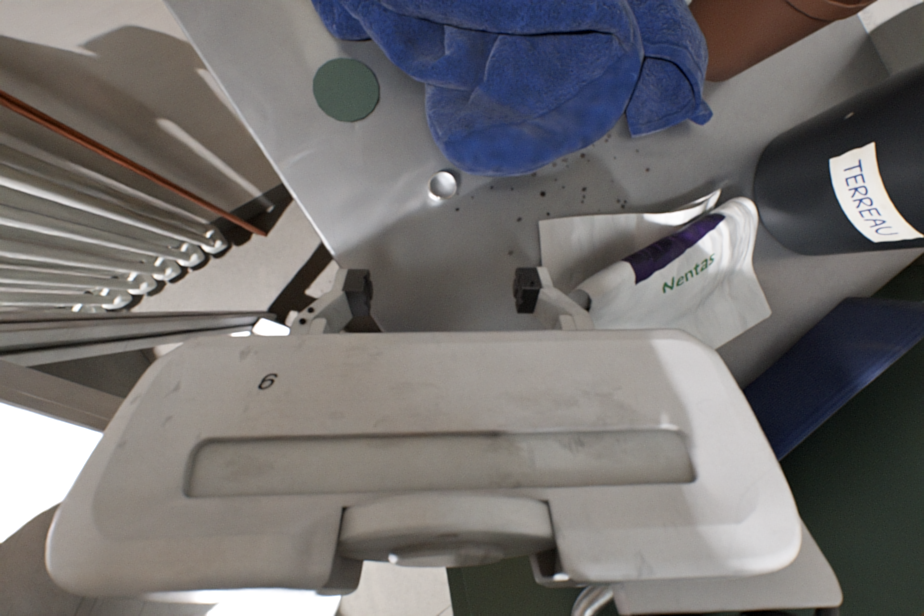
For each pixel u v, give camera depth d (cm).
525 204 24.7
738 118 27.6
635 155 26.1
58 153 46.5
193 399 10.4
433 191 23.7
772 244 27.7
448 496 7.5
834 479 22.8
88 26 36.2
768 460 9.5
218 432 9.8
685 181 26.7
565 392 10.8
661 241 21.4
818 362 25.2
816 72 28.8
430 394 10.7
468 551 8.2
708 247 22.2
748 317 26.5
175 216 66.1
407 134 23.5
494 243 24.3
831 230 23.9
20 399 21.6
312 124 22.6
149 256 72.6
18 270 51.0
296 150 22.4
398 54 21.3
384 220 23.1
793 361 26.5
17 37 33.8
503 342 12.0
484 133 21.0
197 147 59.8
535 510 8.1
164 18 39.6
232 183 74.7
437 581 97.8
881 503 20.4
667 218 23.2
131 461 8.8
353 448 9.7
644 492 8.8
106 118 46.0
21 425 21.0
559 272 24.2
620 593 8.7
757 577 8.7
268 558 7.0
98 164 51.6
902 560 17.9
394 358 11.5
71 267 60.9
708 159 27.0
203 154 62.1
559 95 22.2
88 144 40.7
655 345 12.1
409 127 23.6
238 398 10.5
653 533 8.2
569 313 14.2
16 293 55.0
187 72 46.8
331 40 22.9
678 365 11.5
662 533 8.2
